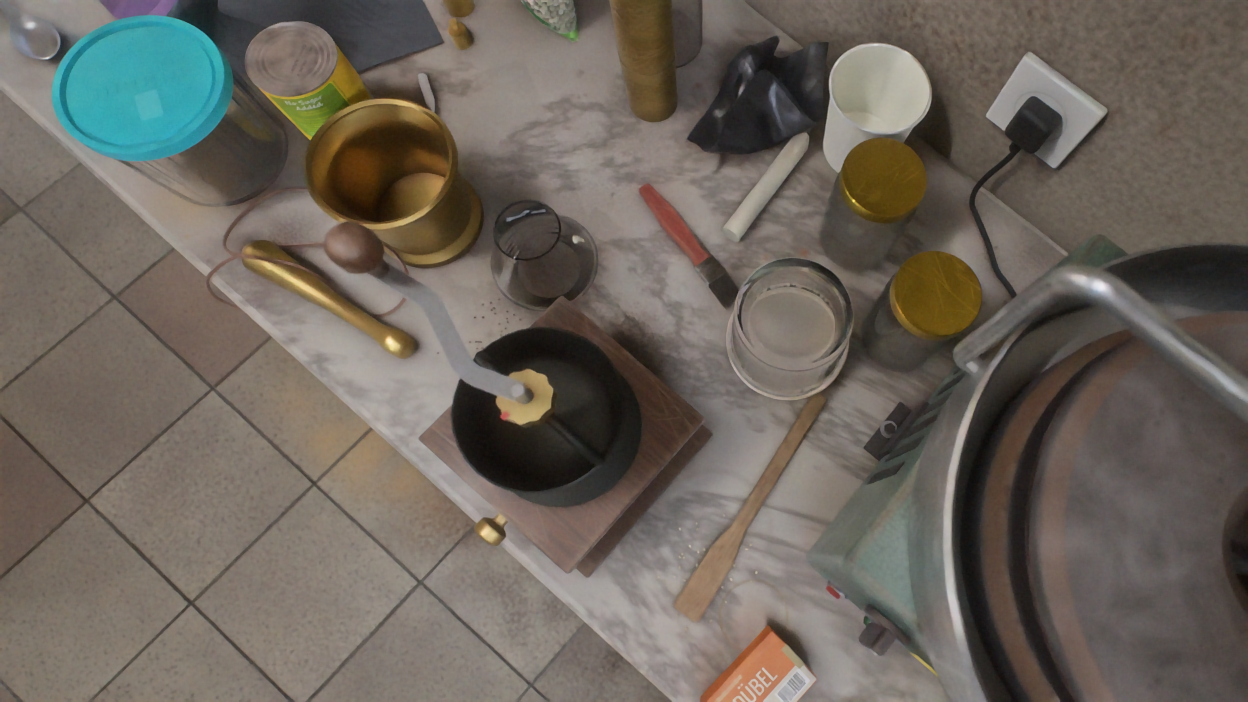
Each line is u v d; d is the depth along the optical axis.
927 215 0.714
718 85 0.731
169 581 1.303
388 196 0.648
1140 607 0.339
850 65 0.654
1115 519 0.348
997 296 0.699
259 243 0.620
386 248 0.641
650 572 0.608
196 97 0.563
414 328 0.643
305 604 1.308
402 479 1.376
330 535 1.341
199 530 1.324
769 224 0.697
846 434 0.652
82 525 1.310
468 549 1.355
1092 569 0.341
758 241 0.692
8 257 1.417
